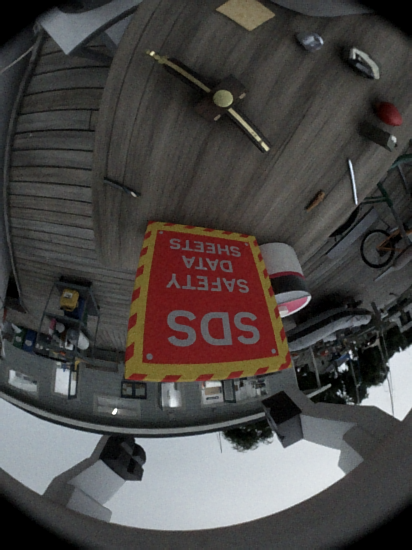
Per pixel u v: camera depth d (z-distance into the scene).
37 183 0.820
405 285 3.768
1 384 2.267
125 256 0.443
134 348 0.205
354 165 0.259
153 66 0.123
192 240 0.356
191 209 0.352
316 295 2.892
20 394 2.649
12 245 1.183
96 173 0.251
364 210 1.343
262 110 0.195
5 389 2.287
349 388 22.648
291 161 0.271
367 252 1.956
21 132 0.456
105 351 5.516
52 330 1.396
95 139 0.199
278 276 0.397
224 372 0.218
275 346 0.262
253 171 0.290
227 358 0.232
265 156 0.265
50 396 3.397
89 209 1.154
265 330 0.276
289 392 0.051
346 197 0.331
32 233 1.170
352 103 0.148
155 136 0.222
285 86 0.155
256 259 0.375
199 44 0.100
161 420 4.779
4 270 1.509
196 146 0.246
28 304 2.380
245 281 0.329
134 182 0.284
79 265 1.669
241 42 0.096
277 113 0.197
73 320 1.515
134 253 0.438
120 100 0.158
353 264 2.178
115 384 4.955
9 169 0.593
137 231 0.381
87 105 0.542
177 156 0.257
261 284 0.335
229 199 0.339
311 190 0.323
